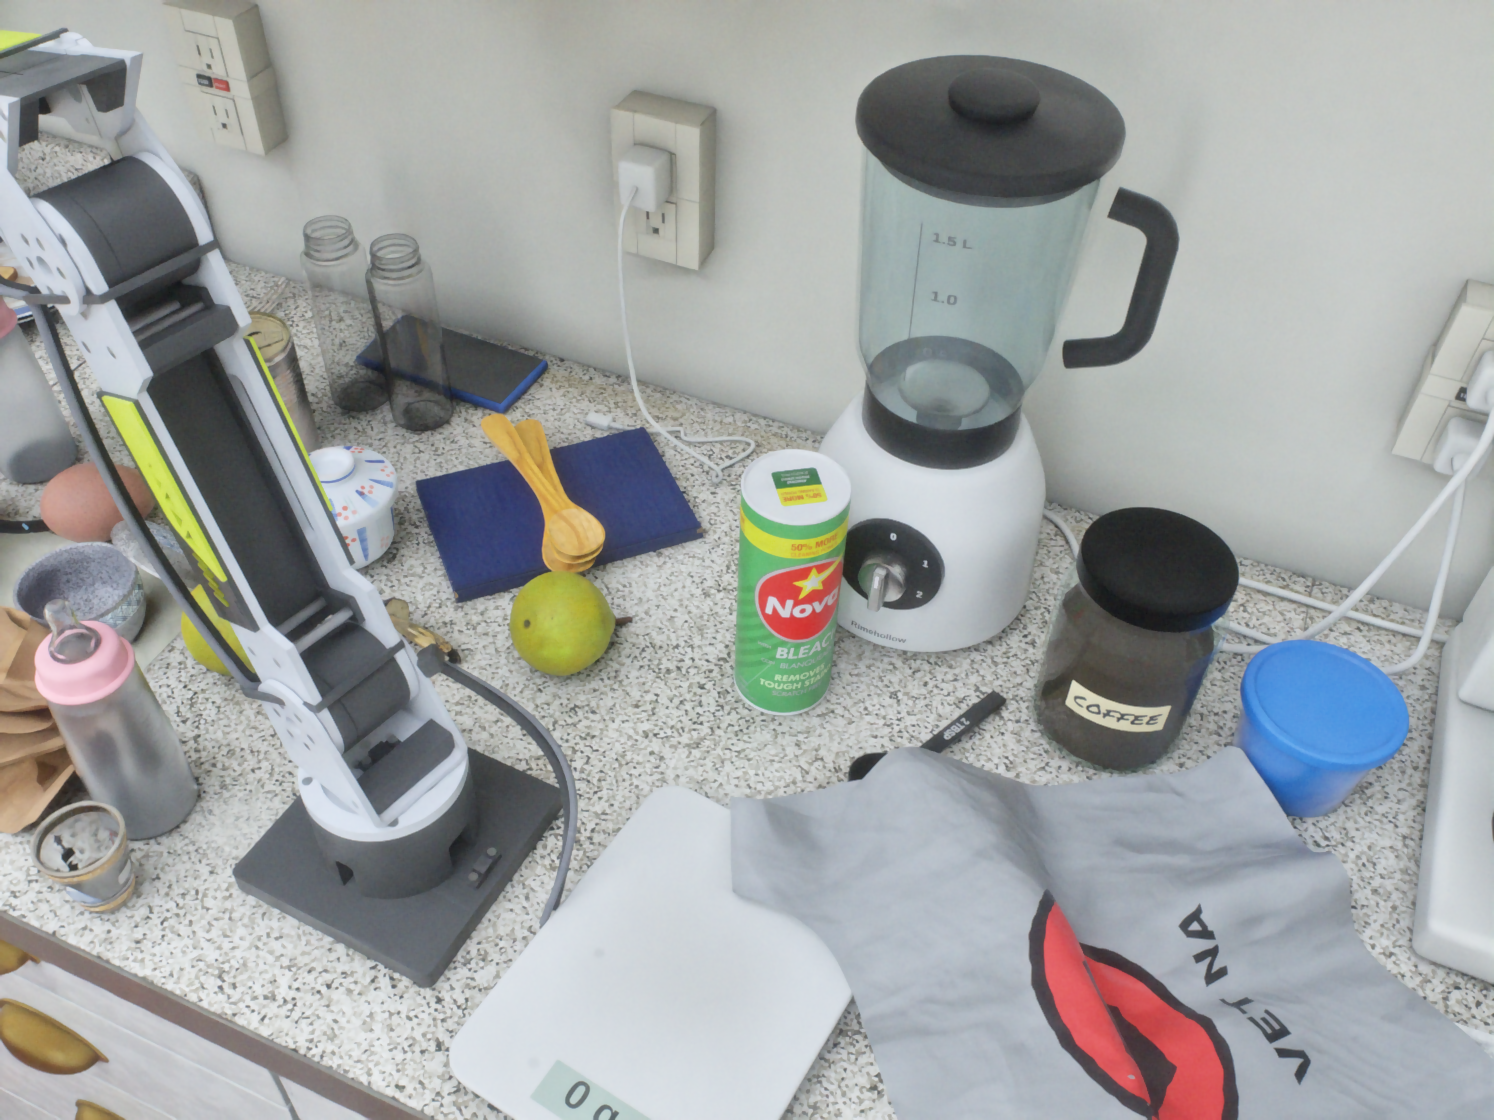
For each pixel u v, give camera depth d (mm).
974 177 685
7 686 848
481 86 1024
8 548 989
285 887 777
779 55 907
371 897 774
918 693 913
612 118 954
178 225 585
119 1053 970
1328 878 760
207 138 1133
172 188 584
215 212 1239
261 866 787
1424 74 754
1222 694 919
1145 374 951
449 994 750
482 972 760
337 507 926
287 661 675
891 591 868
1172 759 878
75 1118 1130
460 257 1150
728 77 933
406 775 731
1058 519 1032
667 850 799
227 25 1043
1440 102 760
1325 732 805
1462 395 828
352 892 776
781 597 815
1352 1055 724
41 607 917
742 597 842
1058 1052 644
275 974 756
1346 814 850
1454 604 970
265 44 1082
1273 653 847
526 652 885
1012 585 913
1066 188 694
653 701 903
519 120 1030
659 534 1004
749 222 1005
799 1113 707
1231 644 938
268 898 779
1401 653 950
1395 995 748
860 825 781
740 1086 698
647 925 763
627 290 1097
